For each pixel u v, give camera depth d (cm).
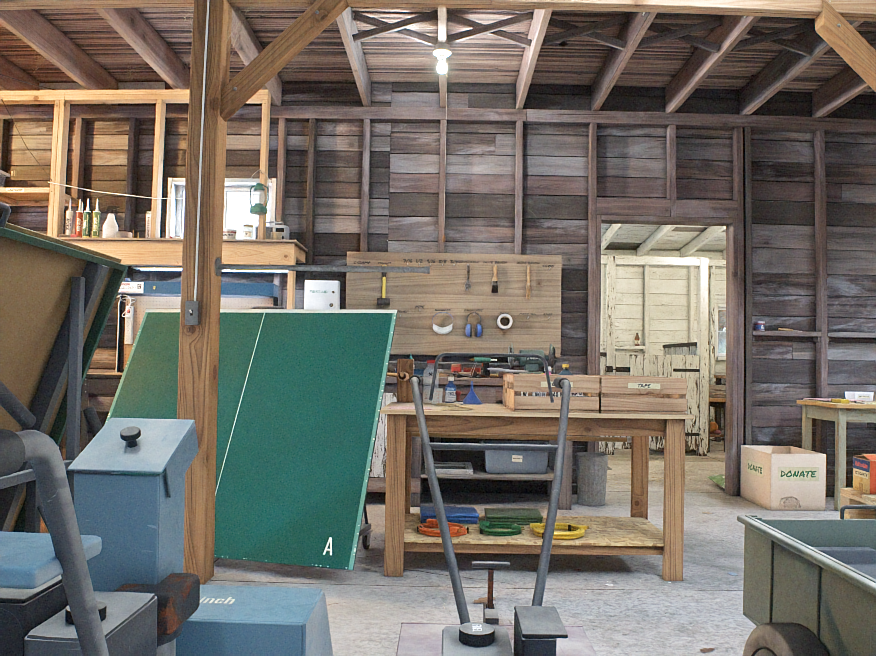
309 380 383.2
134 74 585.4
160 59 514.5
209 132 331.7
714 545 411.8
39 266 186.4
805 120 583.2
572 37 469.1
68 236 537.4
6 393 52.0
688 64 536.8
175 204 594.1
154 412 390.9
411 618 287.3
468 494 565.6
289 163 596.1
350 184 594.9
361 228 583.5
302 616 144.0
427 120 589.0
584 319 588.7
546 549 172.7
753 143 593.1
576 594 320.9
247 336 405.2
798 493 514.4
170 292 542.1
